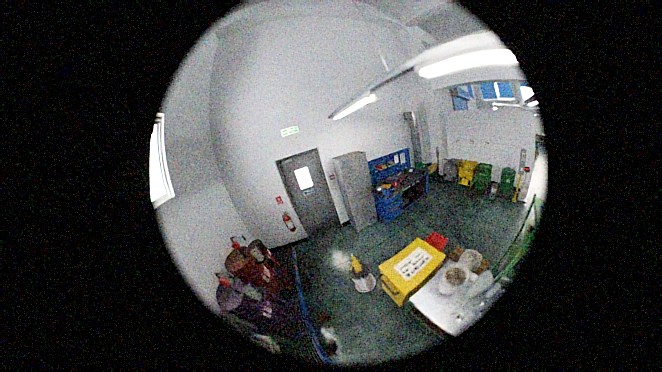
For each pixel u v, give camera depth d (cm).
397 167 348.6
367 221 281.6
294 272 168.6
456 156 362.3
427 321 46.4
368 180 262.4
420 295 61.3
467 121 278.0
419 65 55.2
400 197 273.2
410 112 309.6
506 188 151.0
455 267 60.7
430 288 63.6
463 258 101.6
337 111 198.7
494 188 195.7
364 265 136.0
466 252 106.3
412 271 89.6
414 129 320.2
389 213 268.3
